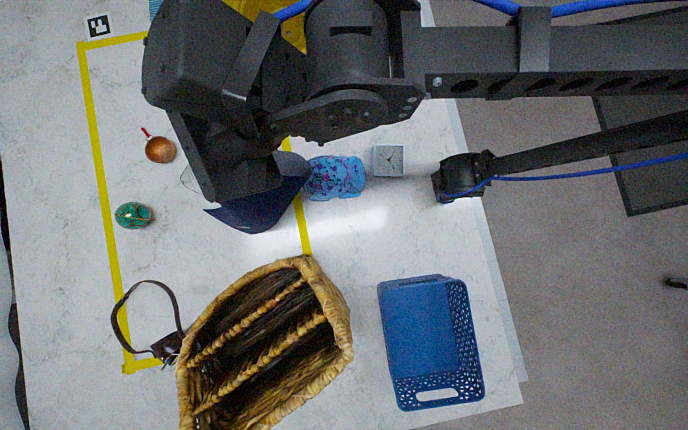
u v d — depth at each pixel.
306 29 0.165
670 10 1.595
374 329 0.674
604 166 1.518
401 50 0.159
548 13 0.153
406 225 0.697
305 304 0.665
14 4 0.754
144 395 0.662
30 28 0.748
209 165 0.240
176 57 0.130
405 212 0.700
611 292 1.456
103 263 0.690
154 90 0.150
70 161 0.714
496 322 0.675
